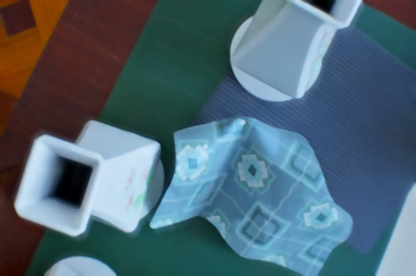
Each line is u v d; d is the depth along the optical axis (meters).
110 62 0.508
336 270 0.501
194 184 0.450
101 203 0.345
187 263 0.501
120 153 0.376
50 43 0.508
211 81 0.507
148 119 0.505
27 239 0.502
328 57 0.504
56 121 0.506
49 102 0.506
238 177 0.476
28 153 0.505
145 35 0.508
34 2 1.271
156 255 0.501
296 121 0.502
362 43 0.505
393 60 0.505
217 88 0.503
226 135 0.446
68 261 0.497
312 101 0.503
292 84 0.428
